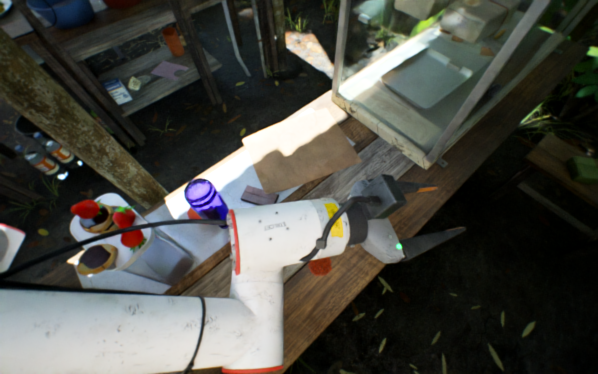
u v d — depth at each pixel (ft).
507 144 6.135
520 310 4.422
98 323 0.795
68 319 0.762
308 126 2.873
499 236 5.076
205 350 0.948
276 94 7.223
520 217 5.265
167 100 7.184
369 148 2.721
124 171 2.116
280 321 1.166
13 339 0.681
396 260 1.150
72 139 1.703
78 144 1.748
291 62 7.900
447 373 4.006
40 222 5.401
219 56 8.143
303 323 1.919
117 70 6.495
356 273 2.091
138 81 6.082
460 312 4.424
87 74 4.822
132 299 0.909
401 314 4.425
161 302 0.949
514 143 6.118
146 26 4.925
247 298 1.143
